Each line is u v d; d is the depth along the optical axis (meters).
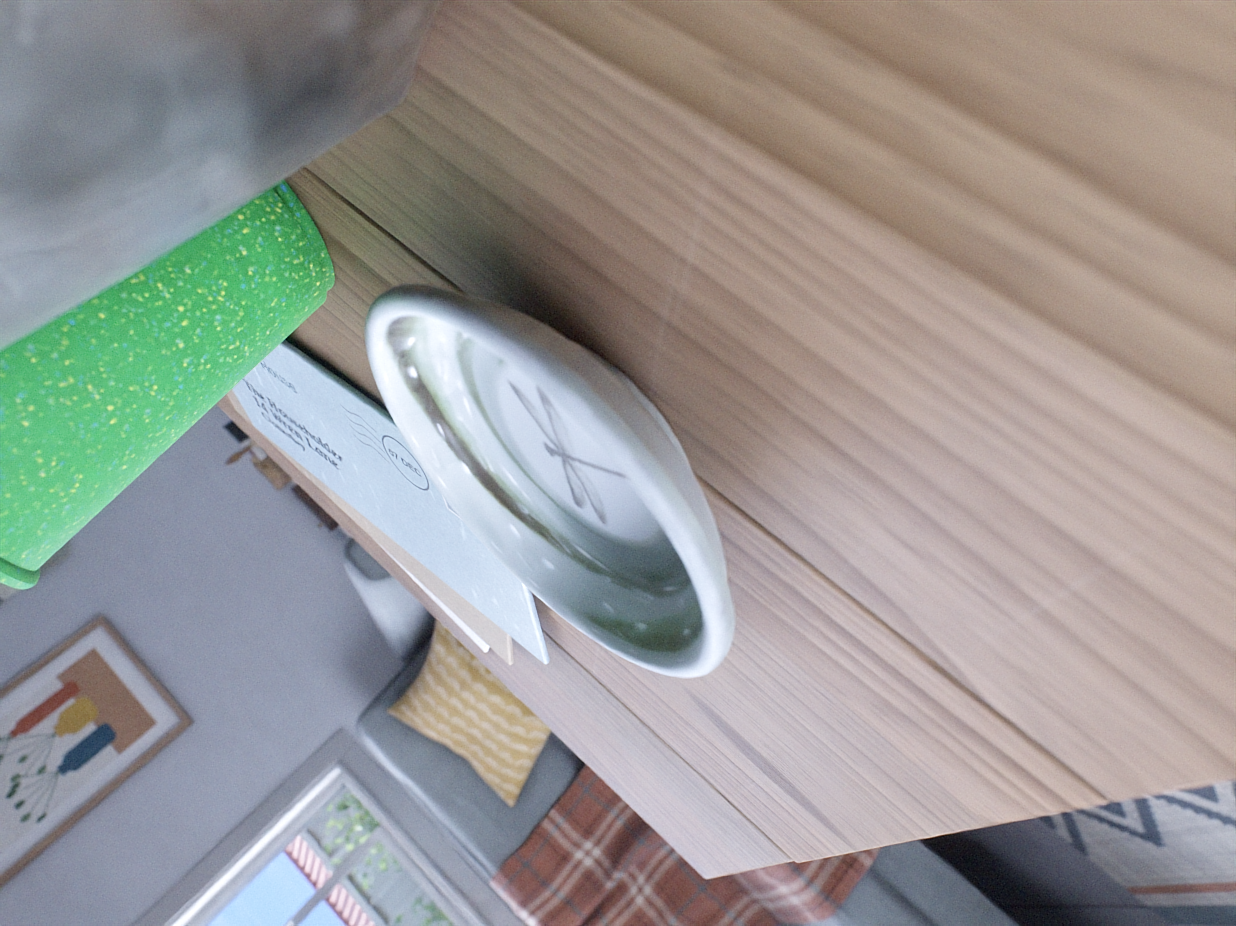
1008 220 0.075
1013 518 0.100
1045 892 1.844
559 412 0.152
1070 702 0.116
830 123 0.082
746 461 0.134
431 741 2.216
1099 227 0.070
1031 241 0.075
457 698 2.064
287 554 2.826
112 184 0.083
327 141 0.115
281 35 0.086
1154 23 0.058
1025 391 0.086
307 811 2.494
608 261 0.124
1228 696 0.095
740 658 0.193
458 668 2.036
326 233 0.200
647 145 0.102
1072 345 0.079
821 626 0.154
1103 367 0.078
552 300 0.144
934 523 0.111
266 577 2.777
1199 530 0.083
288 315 0.204
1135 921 1.647
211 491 2.925
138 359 0.173
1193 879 1.404
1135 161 0.065
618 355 0.141
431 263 0.169
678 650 0.158
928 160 0.077
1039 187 0.071
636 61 0.094
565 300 0.141
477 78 0.117
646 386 0.141
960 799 0.161
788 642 0.169
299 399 0.318
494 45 0.110
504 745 2.045
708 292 0.113
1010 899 2.004
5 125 0.070
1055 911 1.872
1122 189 0.067
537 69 0.107
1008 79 0.067
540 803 2.147
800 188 0.090
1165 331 0.072
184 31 0.076
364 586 1.927
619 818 2.100
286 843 2.482
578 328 0.144
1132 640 0.099
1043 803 0.139
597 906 2.079
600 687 0.313
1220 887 1.365
